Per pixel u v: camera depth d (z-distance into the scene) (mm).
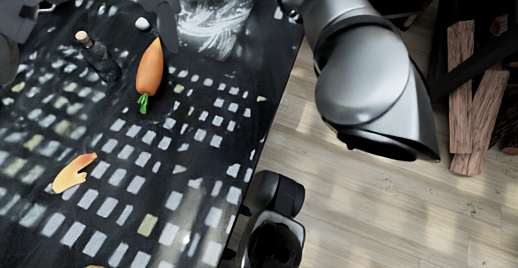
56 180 392
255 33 501
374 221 1214
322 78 199
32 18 161
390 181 1283
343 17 211
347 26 205
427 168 1309
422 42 1592
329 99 187
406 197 1256
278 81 464
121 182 396
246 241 467
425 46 1582
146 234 371
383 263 1151
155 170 403
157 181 398
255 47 489
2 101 441
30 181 394
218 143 421
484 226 1216
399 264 1151
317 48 217
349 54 187
